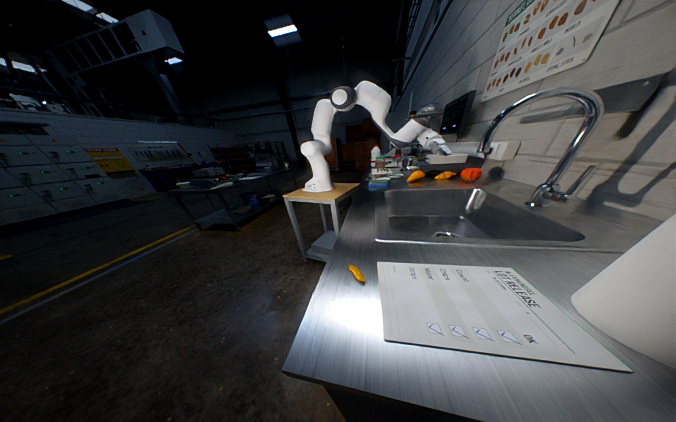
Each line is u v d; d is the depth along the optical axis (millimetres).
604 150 479
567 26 575
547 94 362
